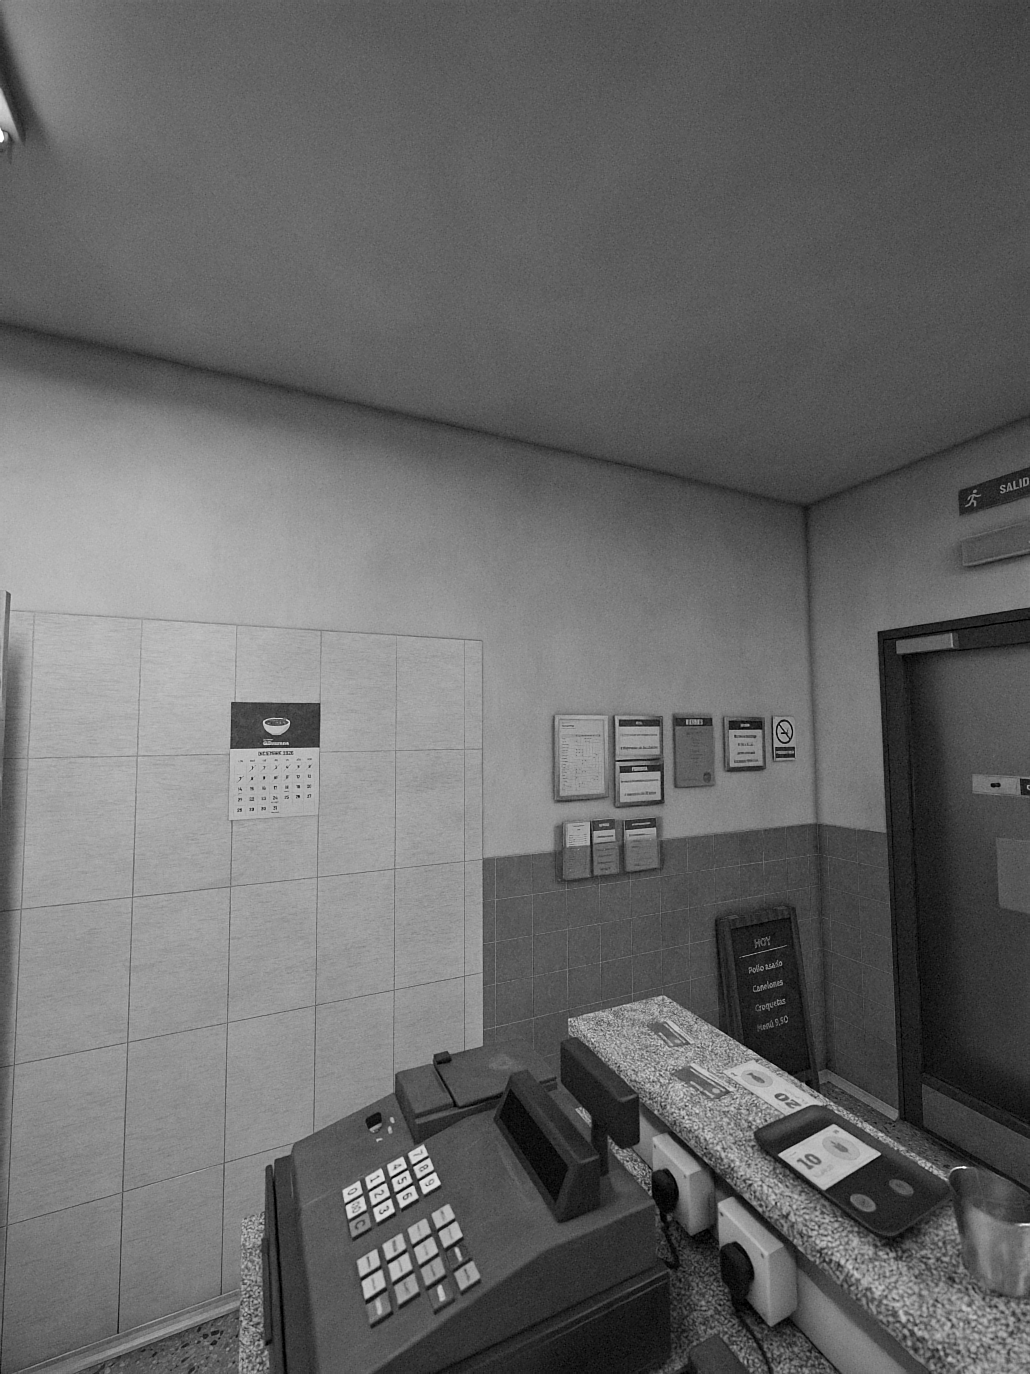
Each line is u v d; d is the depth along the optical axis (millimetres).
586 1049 795
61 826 1587
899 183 1204
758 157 1148
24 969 1536
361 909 1911
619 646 2419
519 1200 701
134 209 1254
